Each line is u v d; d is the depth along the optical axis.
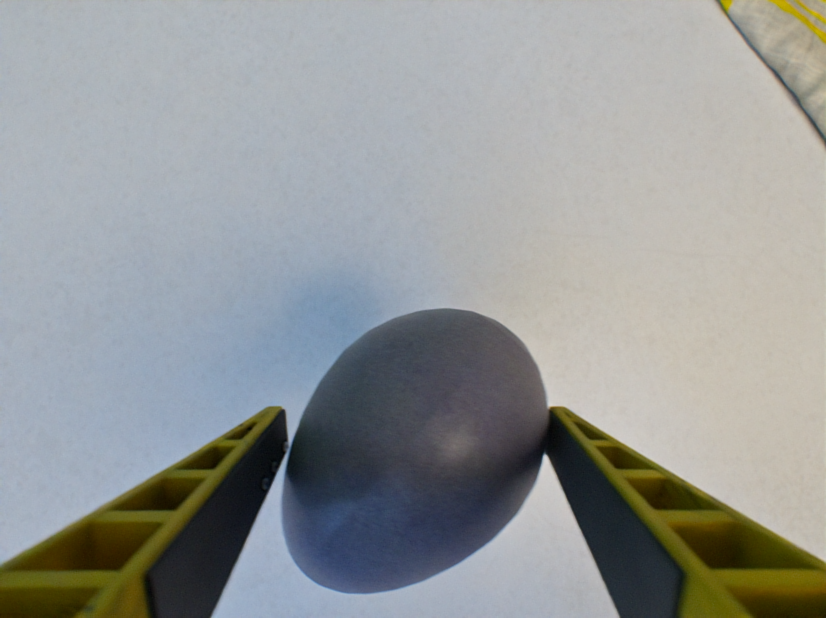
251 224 0.256
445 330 0.100
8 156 0.262
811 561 0.057
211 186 0.258
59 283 0.256
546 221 0.252
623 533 0.072
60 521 0.247
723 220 0.250
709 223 0.250
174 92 0.262
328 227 0.255
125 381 0.251
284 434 0.114
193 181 0.258
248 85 0.261
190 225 0.257
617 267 0.250
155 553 0.059
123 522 0.066
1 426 0.251
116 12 0.266
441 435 0.087
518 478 0.094
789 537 0.238
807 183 0.250
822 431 0.241
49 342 0.254
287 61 0.262
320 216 0.255
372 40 0.262
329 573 0.096
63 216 0.259
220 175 0.258
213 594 0.074
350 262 0.253
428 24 0.262
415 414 0.088
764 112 0.254
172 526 0.064
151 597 0.057
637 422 0.244
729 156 0.252
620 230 0.251
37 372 0.253
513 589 0.239
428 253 0.252
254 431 0.099
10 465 0.249
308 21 0.263
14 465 0.249
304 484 0.096
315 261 0.254
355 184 0.256
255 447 0.093
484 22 0.261
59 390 0.252
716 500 0.072
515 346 0.104
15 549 0.246
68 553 0.063
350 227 0.254
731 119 0.254
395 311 0.251
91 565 0.066
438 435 0.087
